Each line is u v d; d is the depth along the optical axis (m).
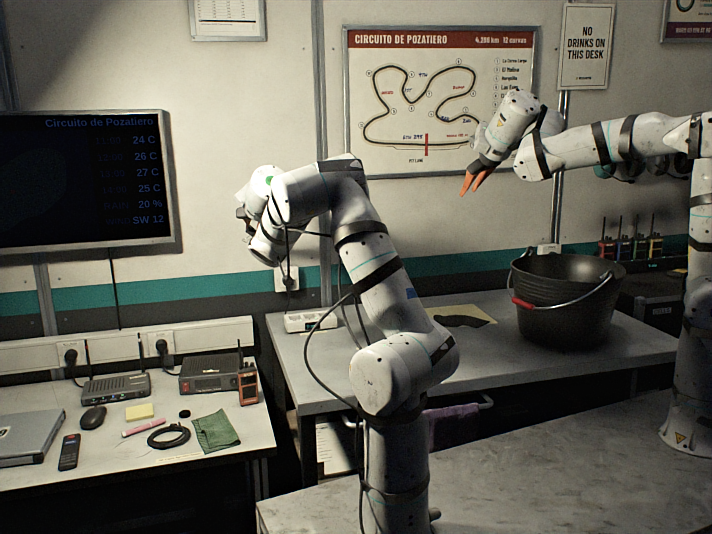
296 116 1.996
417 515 1.114
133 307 2.017
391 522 1.107
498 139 1.649
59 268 1.927
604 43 2.204
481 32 2.073
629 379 2.132
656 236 2.377
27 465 1.528
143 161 1.827
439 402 2.216
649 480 1.352
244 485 2.292
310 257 2.131
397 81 2.041
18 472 1.499
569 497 1.298
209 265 2.047
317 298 2.177
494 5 2.073
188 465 1.534
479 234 2.279
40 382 2.001
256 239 1.509
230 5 1.851
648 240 2.383
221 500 2.155
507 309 2.121
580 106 2.252
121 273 1.979
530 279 1.741
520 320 1.855
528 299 1.776
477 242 2.286
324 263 2.149
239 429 1.671
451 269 2.286
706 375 1.400
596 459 1.433
